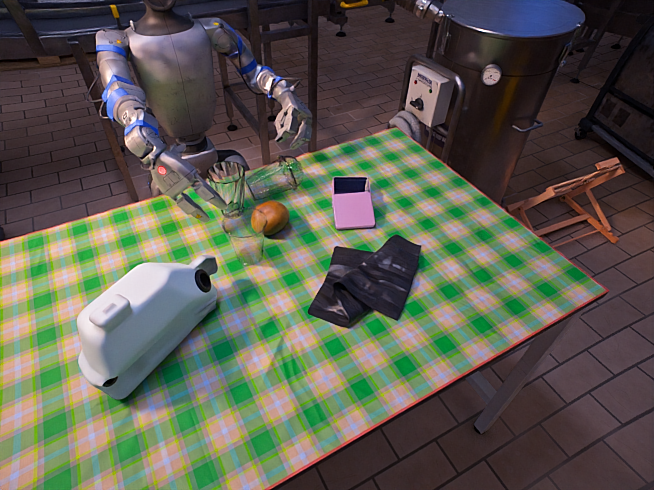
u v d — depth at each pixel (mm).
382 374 756
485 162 1677
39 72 3413
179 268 758
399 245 961
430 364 771
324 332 814
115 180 2449
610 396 1582
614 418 1527
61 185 2410
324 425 692
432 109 1499
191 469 643
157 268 728
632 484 1395
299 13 1991
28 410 705
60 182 2429
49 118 2925
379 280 892
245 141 2764
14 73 3375
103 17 1754
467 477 1378
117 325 645
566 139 2839
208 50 1122
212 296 822
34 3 1716
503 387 1256
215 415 701
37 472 643
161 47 1058
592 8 3267
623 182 2509
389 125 1527
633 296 1912
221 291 881
